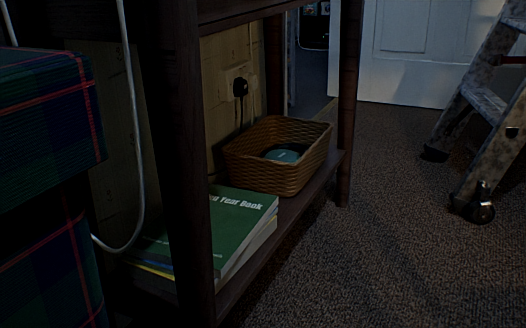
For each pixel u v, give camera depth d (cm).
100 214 89.2
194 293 65.8
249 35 131.8
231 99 122.9
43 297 39.7
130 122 92.8
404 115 221.6
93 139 39.6
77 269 42.8
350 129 131.9
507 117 123.1
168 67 51.4
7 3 58.8
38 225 37.9
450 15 208.2
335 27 237.9
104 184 88.9
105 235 91.5
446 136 167.7
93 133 39.5
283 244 126.9
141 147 97.2
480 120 212.6
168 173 58.3
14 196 33.4
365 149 185.4
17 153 33.1
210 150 123.4
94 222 75.9
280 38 131.4
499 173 130.1
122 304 78.0
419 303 104.5
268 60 134.6
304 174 112.2
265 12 72.5
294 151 125.0
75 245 42.1
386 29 223.2
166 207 61.0
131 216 97.9
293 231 132.6
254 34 135.8
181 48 51.4
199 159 59.0
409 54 223.8
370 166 170.8
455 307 103.1
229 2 61.8
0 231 34.8
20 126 33.0
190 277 64.7
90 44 80.2
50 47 62.3
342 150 135.3
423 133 199.6
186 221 60.4
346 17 119.6
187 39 52.1
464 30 209.1
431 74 221.8
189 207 59.1
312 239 128.7
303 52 364.3
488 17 202.2
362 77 237.4
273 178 108.2
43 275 39.3
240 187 114.5
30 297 38.4
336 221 136.9
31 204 37.0
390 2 217.6
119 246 95.9
